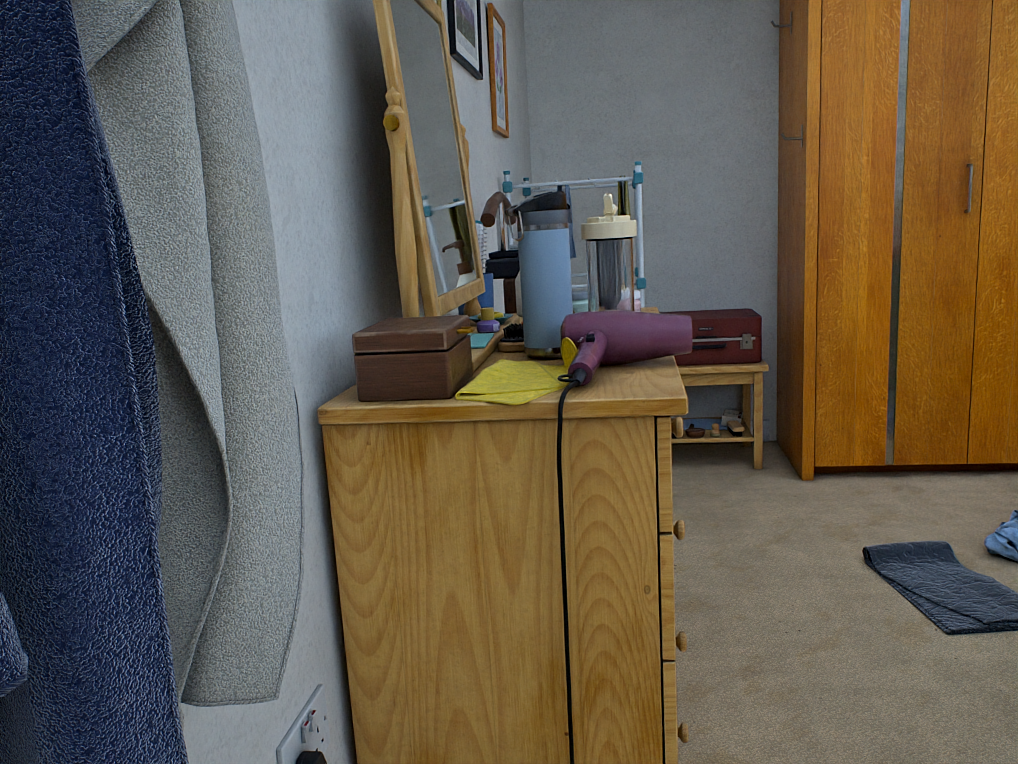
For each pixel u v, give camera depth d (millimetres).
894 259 3219
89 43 561
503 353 1463
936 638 2152
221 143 660
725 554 2750
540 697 1167
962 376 3268
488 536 1128
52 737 419
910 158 3134
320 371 1188
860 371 3317
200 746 837
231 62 666
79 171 405
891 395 3324
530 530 1118
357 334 1106
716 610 2372
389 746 1217
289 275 1089
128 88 601
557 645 1147
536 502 1109
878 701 1899
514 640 1155
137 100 603
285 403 726
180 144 617
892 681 1973
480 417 1080
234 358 681
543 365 1305
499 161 2941
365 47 1442
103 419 425
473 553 1136
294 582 749
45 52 394
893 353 3290
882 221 3192
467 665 1172
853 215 3202
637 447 1074
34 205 401
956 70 3053
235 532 698
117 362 426
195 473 676
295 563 749
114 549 433
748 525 2986
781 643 2173
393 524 1144
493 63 2755
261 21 1028
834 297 3273
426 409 1088
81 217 409
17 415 402
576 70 3816
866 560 2618
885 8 3043
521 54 3678
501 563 1134
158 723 451
